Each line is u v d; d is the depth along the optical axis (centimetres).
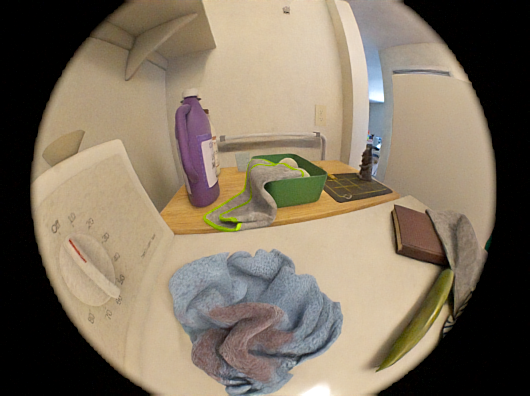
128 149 29.6
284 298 10.4
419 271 9.3
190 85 48.7
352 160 68.2
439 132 17.9
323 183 28.7
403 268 11.1
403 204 24.2
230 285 10.9
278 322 8.4
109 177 10.0
